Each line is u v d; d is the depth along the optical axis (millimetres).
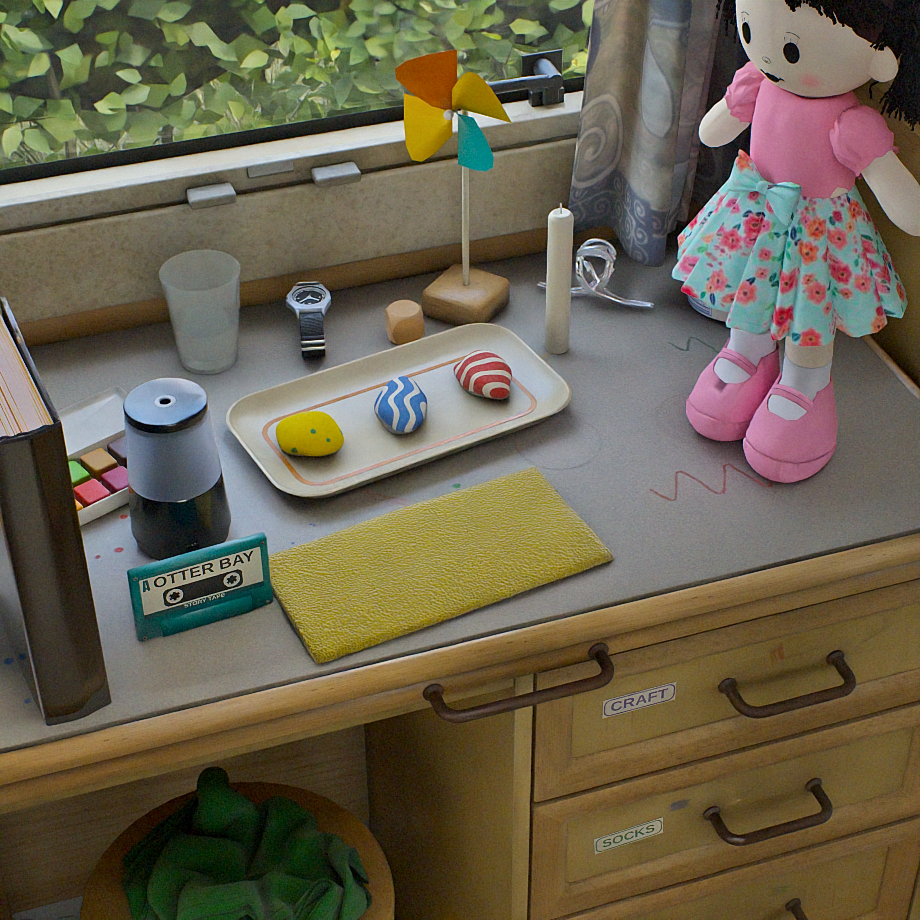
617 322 1583
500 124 1576
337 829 1644
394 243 1601
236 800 1591
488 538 1336
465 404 1480
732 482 1402
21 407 1086
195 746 1232
